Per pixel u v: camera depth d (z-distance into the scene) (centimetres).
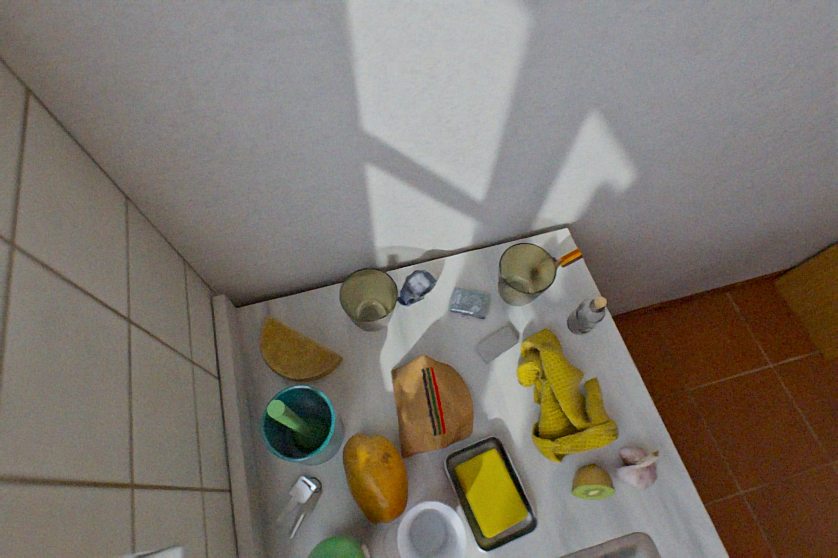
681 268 136.1
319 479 66.8
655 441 69.3
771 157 86.6
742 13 52.1
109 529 34.7
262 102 45.4
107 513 34.9
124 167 47.9
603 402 71.7
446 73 48.4
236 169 52.5
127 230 49.6
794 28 56.6
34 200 35.3
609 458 68.2
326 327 76.6
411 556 56.3
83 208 41.9
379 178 60.9
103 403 37.8
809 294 167.0
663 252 118.8
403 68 46.3
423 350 75.0
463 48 46.1
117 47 37.1
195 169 50.8
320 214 64.5
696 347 168.6
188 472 50.1
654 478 63.9
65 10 33.7
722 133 74.1
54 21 34.2
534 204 78.3
